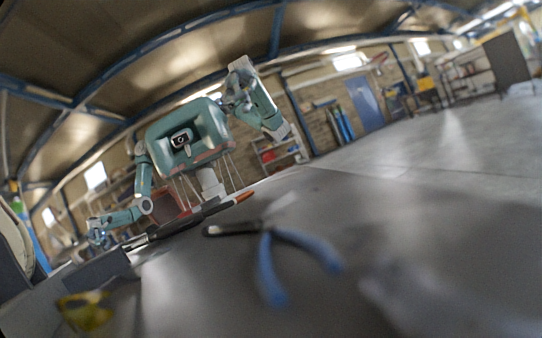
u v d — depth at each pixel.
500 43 1.630
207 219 0.513
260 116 0.678
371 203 0.208
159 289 0.183
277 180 0.677
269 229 0.240
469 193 0.117
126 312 0.135
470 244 0.076
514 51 1.385
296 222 0.254
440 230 0.106
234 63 0.493
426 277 0.069
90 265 0.230
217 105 0.814
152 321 0.118
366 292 0.094
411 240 0.116
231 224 0.299
